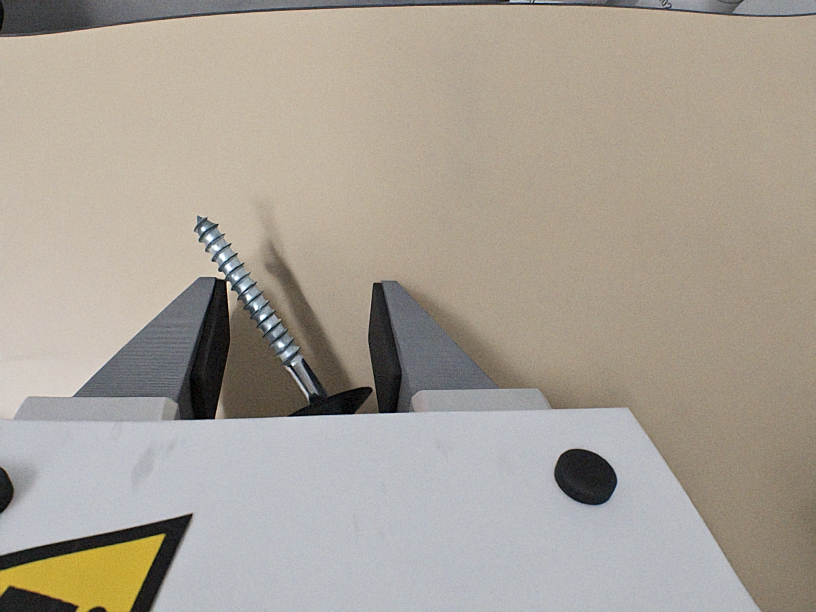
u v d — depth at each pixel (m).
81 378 0.119
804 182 0.164
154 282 0.126
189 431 0.054
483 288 0.139
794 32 0.176
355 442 0.055
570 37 0.158
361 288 0.134
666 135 0.157
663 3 0.373
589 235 0.147
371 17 0.148
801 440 0.146
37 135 0.127
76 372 0.119
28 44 0.131
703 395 0.143
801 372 0.150
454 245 0.140
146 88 0.134
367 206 0.138
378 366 0.110
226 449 0.052
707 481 0.139
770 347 0.150
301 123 0.139
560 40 0.157
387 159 0.141
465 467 0.054
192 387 0.089
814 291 0.156
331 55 0.144
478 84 0.150
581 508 0.051
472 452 0.056
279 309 0.129
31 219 0.124
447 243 0.139
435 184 0.142
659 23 0.165
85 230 0.125
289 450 0.053
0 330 0.118
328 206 0.136
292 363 0.112
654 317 0.145
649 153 0.155
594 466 0.054
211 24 0.140
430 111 0.146
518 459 0.056
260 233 0.132
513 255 0.142
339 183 0.138
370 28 0.147
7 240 0.122
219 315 0.106
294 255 0.132
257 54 0.140
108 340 0.122
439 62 0.149
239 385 0.125
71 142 0.128
